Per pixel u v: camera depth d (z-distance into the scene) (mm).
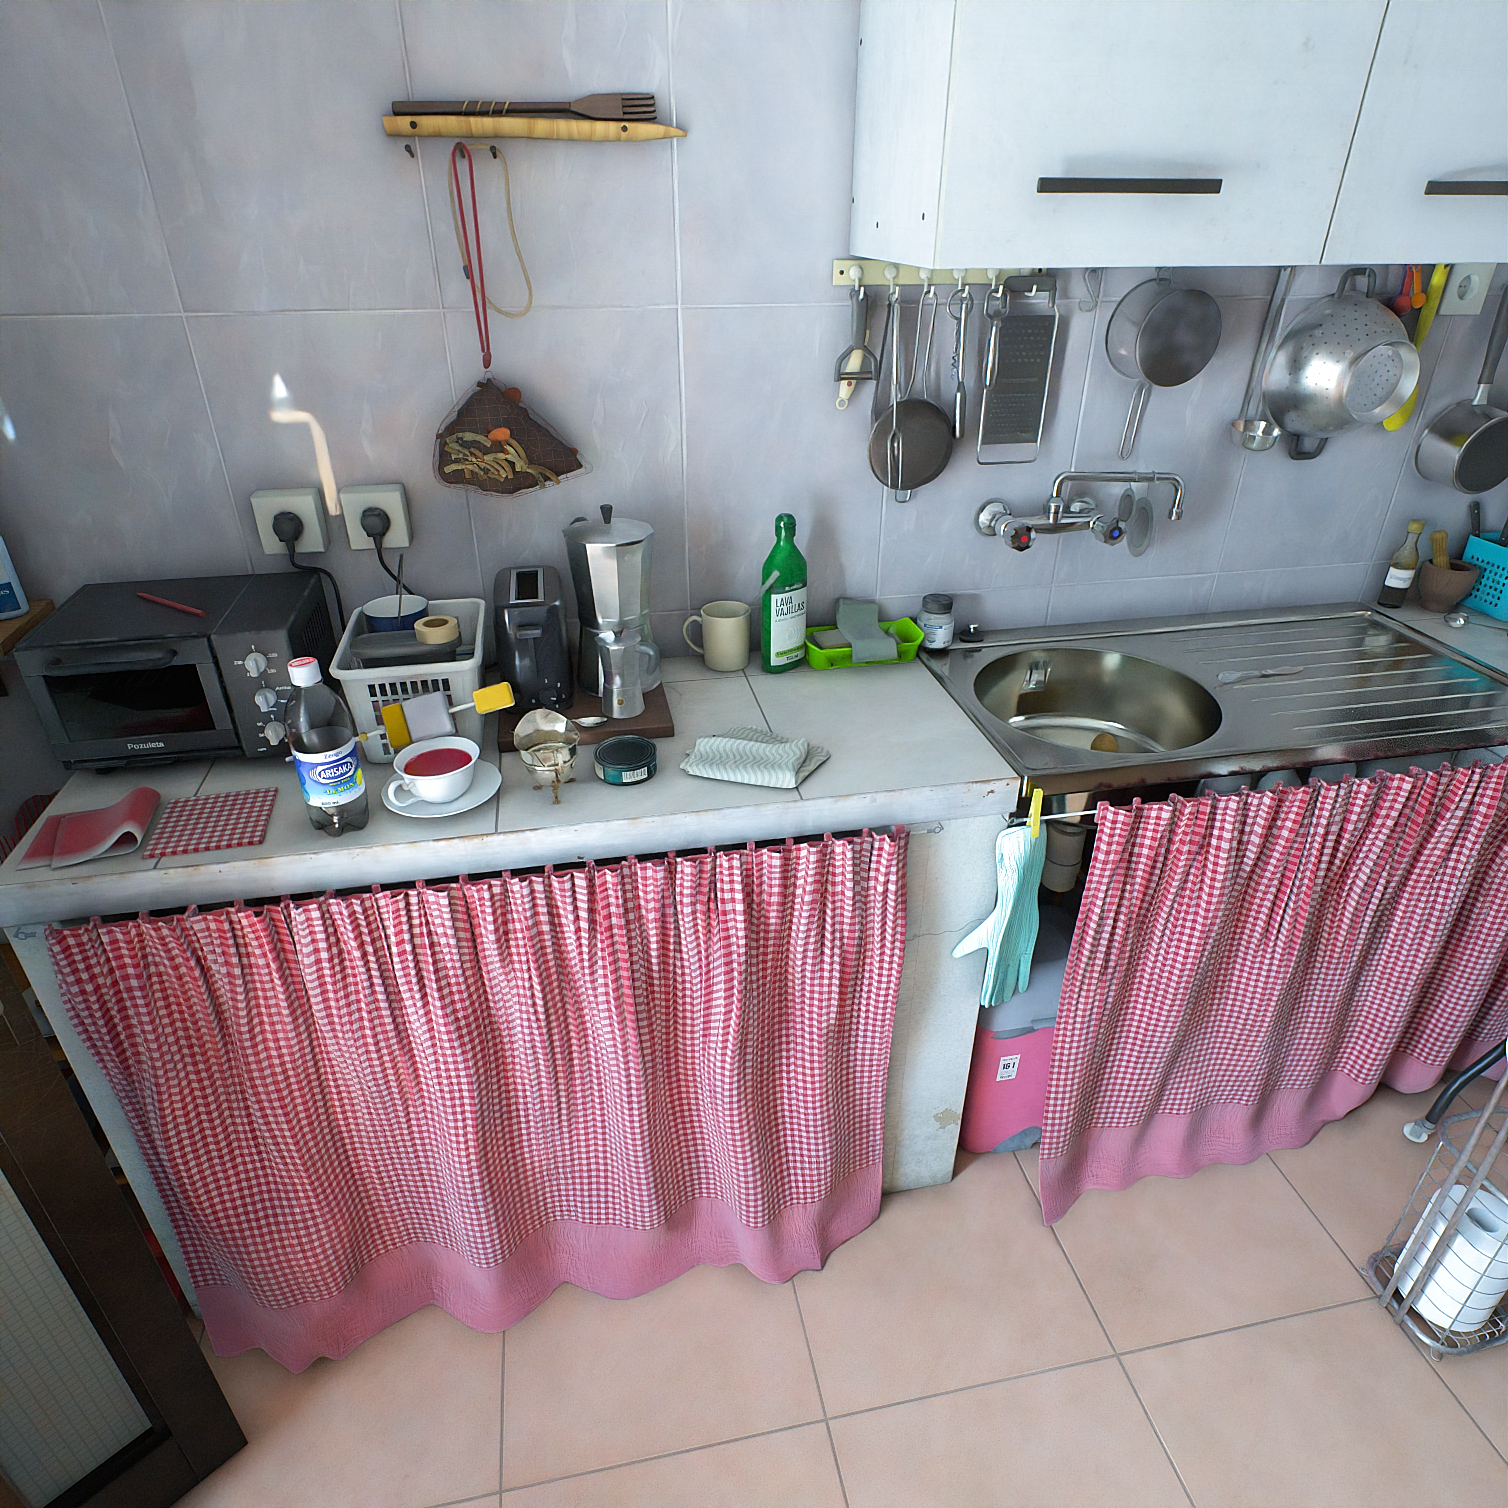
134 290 1261
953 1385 1448
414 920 1196
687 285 1389
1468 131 1149
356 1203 1425
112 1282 1121
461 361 1379
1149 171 1100
